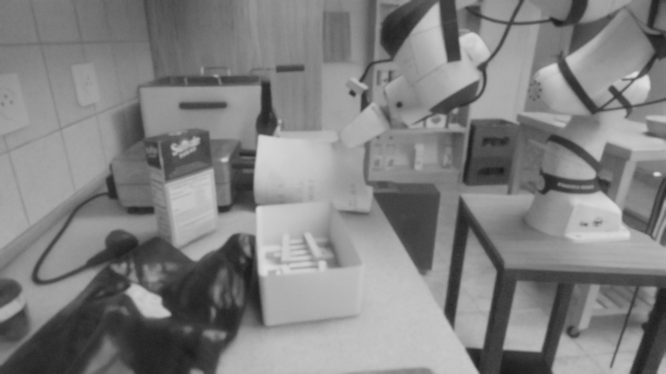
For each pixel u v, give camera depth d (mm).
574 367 1525
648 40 681
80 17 804
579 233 908
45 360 393
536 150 4516
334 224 597
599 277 808
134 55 1095
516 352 1265
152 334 376
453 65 565
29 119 631
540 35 4693
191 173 595
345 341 424
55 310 469
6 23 585
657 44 678
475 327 1733
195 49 1250
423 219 2020
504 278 822
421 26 560
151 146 552
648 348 865
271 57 1286
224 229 670
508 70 3393
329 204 612
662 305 831
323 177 749
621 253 844
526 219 985
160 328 379
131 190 702
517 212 1041
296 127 1376
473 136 3261
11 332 408
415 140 3517
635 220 1654
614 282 809
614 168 1432
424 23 560
